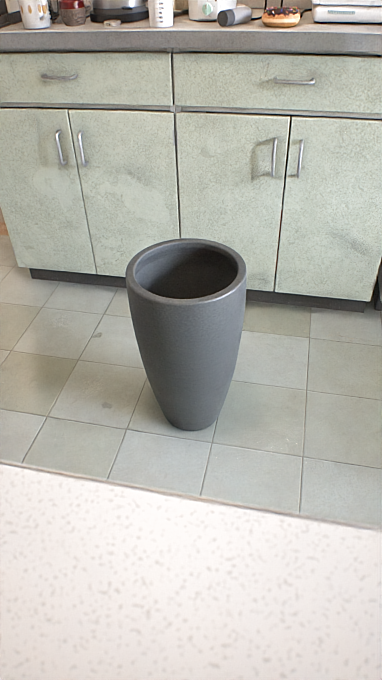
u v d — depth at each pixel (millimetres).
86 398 1504
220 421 1420
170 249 1226
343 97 1264
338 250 1558
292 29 1191
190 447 1355
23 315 1828
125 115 1418
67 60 1349
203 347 1112
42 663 184
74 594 203
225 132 1390
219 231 1605
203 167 1473
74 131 1483
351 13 1201
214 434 1386
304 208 1490
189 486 1263
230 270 1220
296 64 1237
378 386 1503
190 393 1229
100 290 1933
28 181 1633
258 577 206
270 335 1698
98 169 1550
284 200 1487
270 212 1523
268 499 1227
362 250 1540
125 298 1887
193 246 1225
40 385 1551
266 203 1506
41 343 1704
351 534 219
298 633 189
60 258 1821
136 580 207
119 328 1752
